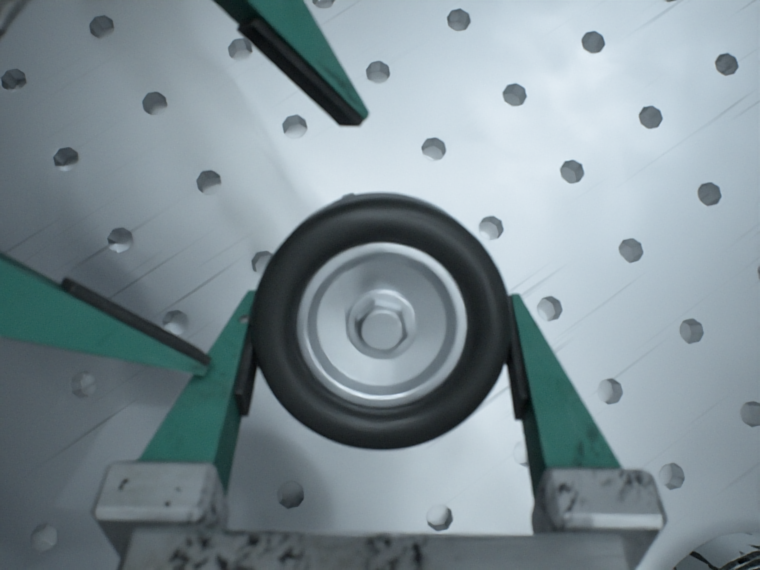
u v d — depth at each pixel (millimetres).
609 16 347
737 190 337
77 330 120
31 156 326
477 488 314
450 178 333
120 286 320
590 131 339
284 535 105
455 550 103
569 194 334
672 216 334
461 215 331
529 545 104
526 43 343
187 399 137
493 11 345
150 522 116
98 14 337
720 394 324
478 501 313
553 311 338
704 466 319
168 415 134
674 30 347
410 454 315
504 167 334
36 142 327
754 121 343
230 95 334
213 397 137
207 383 140
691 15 349
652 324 327
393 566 101
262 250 325
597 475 121
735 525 316
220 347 148
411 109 337
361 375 156
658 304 328
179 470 121
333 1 354
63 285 124
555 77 342
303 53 135
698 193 349
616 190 335
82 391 325
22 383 312
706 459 319
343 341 154
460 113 337
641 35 346
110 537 121
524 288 327
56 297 116
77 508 306
